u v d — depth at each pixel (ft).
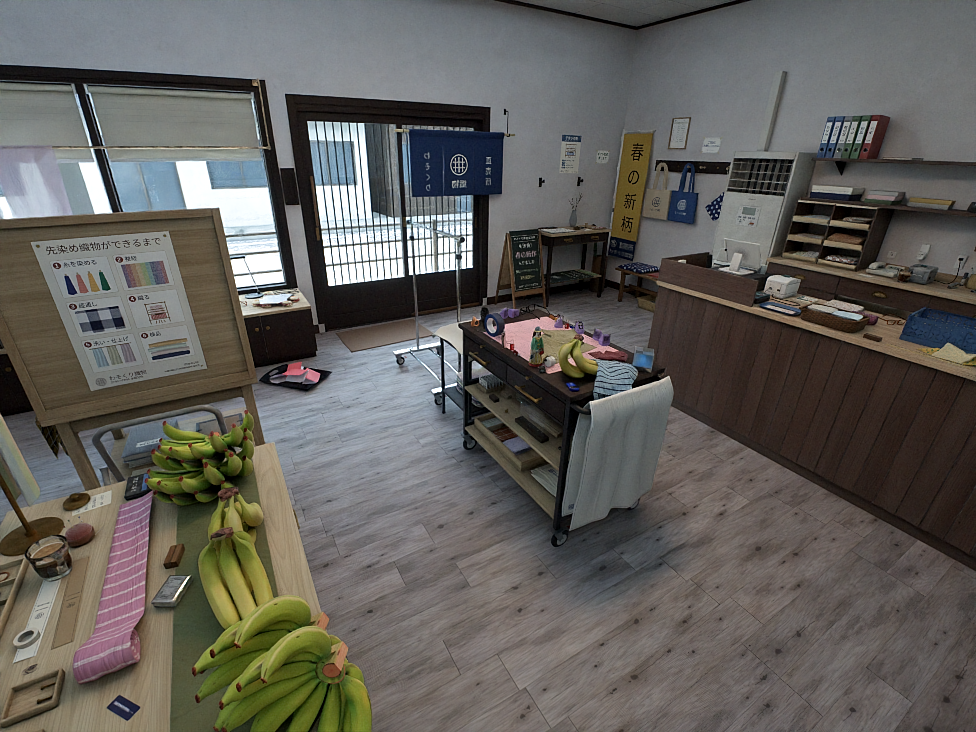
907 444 6.980
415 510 7.694
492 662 5.383
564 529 6.900
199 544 3.916
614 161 18.804
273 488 4.600
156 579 3.583
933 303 10.191
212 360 6.466
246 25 11.210
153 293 5.791
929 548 6.997
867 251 11.604
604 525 7.433
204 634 3.176
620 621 5.883
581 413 5.694
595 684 5.163
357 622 5.823
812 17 12.155
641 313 17.510
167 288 5.851
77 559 3.736
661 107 16.756
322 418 10.310
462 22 13.770
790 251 13.314
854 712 4.874
